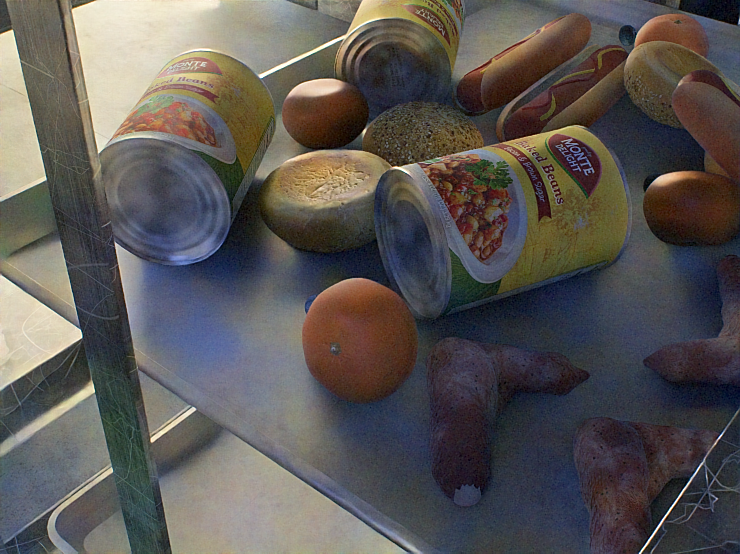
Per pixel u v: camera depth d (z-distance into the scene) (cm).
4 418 56.3
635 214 53.3
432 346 44.1
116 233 48.2
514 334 44.9
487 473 35.6
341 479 37.6
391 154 53.7
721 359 41.1
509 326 45.3
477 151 44.1
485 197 41.6
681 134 61.0
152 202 46.7
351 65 58.8
